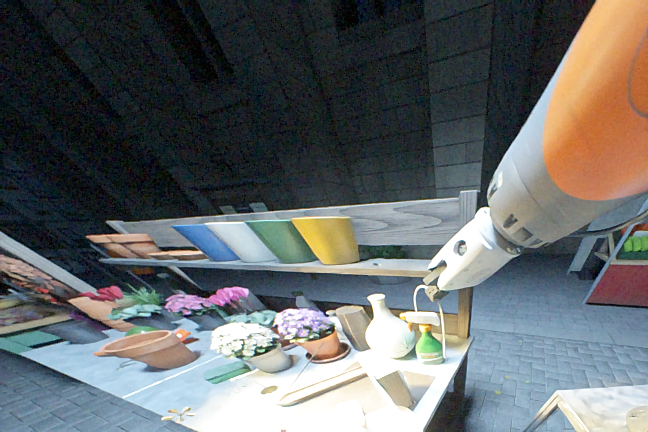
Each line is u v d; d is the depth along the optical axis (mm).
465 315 645
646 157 110
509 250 216
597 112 102
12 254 746
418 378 550
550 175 132
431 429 988
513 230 176
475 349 2000
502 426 1238
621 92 94
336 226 438
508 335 2220
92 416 1419
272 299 937
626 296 2618
